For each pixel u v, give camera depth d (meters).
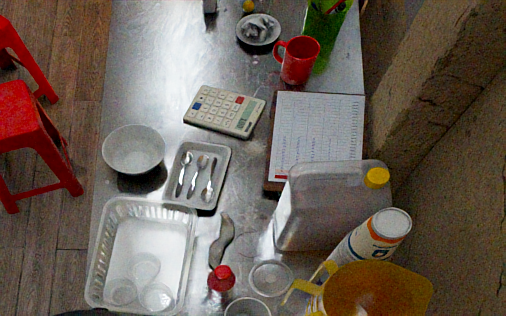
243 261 1.135
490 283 0.897
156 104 1.260
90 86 2.240
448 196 1.061
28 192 1.981
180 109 1.252
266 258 1.134
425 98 0.964
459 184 1.017
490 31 0.796
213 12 1.320
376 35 1.550
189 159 1.207
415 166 1.219
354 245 0.895
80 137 2.171
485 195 0.922
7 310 1.976
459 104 0.978
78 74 2.261
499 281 0.870
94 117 2.195
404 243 1.284
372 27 1.591
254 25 1.262
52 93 2.178
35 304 1.976
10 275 2.015
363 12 1.689
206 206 1.160
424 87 0.935
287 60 1.185
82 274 2.000
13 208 2.057
